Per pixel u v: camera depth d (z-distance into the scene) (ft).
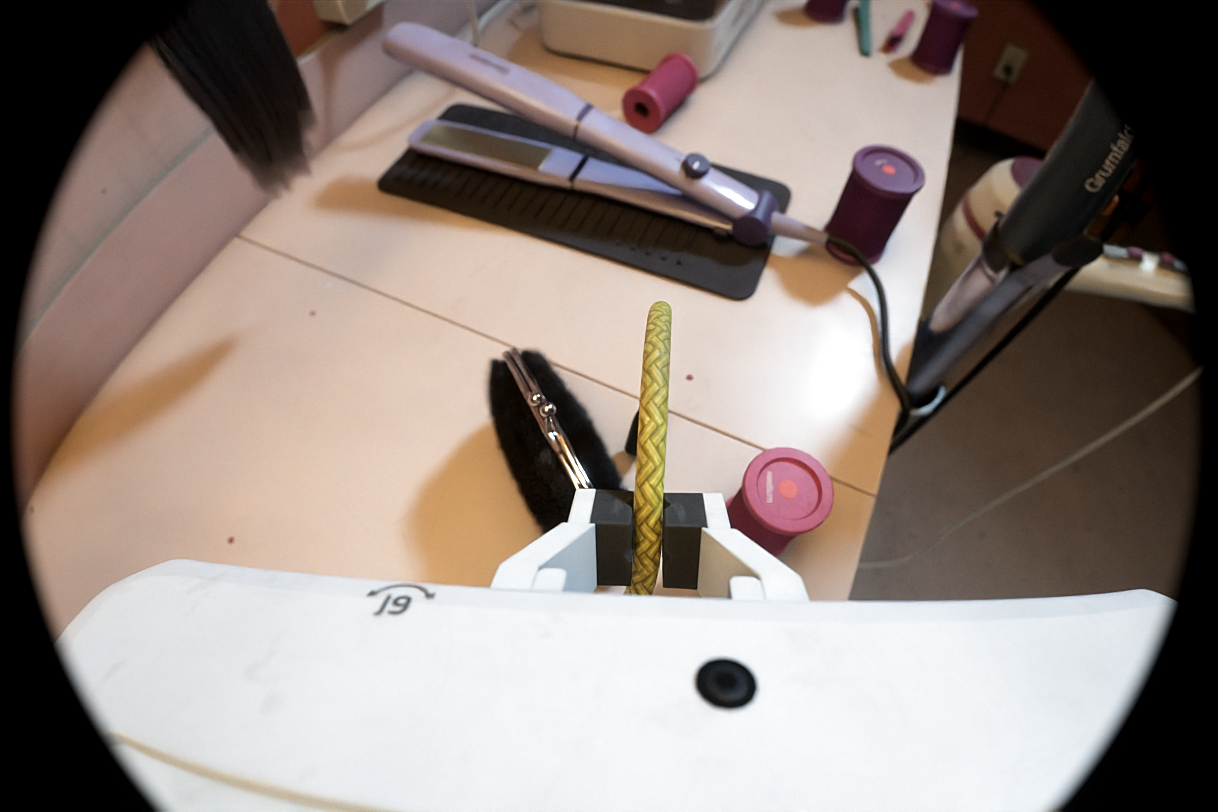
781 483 0.692
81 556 0.863
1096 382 4.155
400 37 1.017
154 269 1.060
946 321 0.974
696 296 1.092
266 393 1.013
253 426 0.980
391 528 0.886
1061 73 4.338
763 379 0.999
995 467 3.842
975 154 5.516
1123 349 4.307
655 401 0.401
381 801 0.171
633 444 0.881
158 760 0.180
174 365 1.053
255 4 0.632
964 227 1.113
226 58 0.633
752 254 1.125
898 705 0.202
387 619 0.253
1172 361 4.243
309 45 1.215
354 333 1.072
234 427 0.981
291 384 1.021
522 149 1.224
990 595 3.420
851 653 0.229
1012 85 4.755
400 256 1.164
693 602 0.266
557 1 1.372
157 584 0.269
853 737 0.191
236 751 0.183
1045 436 3.943
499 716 0.205
